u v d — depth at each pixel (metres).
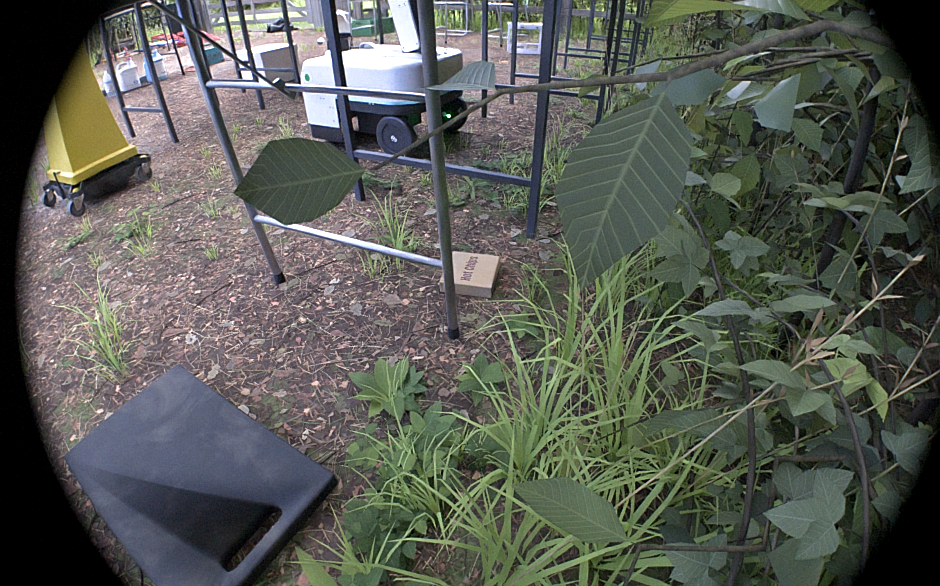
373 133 1.819
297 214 0.246
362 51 1.810
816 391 0.223
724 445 0.268
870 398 0.287
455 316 0.846
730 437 0.275
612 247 0.181
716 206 0.687
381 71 1.478
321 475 0.607
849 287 0.343
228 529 0.531
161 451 0.618
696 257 0.363
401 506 0.537
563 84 0.205
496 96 0.222
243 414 0.687
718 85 0.243
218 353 0.836
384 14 6.479
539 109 0.995
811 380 0.348
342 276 1.055
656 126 0.180
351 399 0.755
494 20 6.570
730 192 0.443
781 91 0.179
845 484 0.243
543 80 0.952
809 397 0.217
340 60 1.131
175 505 0.549
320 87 0.624
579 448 0.568
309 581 0.481
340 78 1.153
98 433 0.630
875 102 0.465
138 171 1.536
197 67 0.687
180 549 0.500
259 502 0.566
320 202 0.247
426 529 0.555
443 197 0.663
